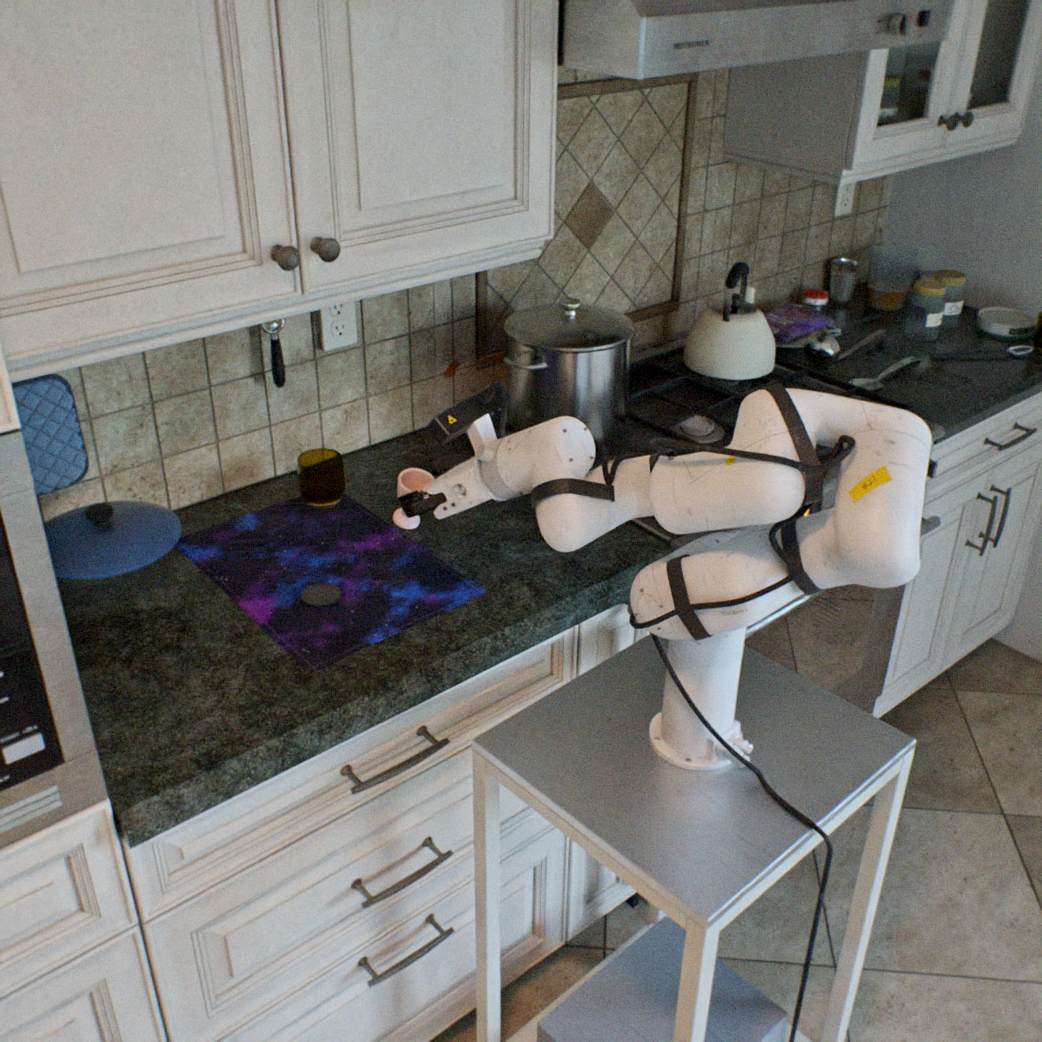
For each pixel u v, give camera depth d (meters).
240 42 1.312
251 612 1.629
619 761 1.459
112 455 1.778
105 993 1.379
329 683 1.488
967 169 2.772
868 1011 2.088
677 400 2.236
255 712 1.434
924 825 2.507
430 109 1.521
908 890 2.343
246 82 1.336
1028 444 2.631
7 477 1.047
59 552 1.557
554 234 2.221
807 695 1.583
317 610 1.636
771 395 1.120
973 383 2.427
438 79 1.511
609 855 1.341
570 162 2.172
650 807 1.386
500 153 1.628
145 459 1.819
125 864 1.340
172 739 1.387
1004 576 2.867
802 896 2.326
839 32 1.775
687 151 2.368
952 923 2.269
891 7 1.838
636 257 2.400
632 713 1.544
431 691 1.518
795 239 2.751
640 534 1.841
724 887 1.276
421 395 2.153
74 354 1.352
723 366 2.319
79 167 1.249
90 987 1.358
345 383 2.023
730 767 1.451
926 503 2.395
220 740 1.386
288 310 1.525
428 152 1.546
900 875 2.378
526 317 2.039
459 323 2.146
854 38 1.806
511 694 1.705
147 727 1.406
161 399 1.798
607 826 1.357
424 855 1.701
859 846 2.450
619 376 2.020
